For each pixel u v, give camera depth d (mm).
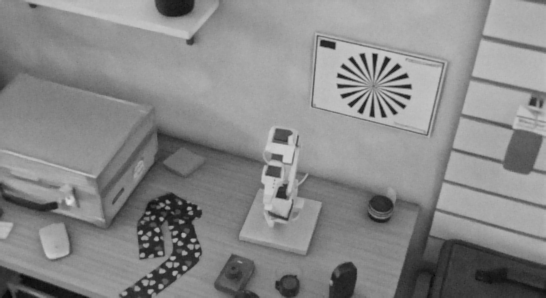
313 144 1715
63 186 1551
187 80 1736
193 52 1670
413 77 1476
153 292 1480
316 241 1607
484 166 1532
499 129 1457
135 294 1473
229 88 1700
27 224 1625
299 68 1582
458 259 1567
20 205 1609
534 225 1586
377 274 1536
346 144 1675
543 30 1285
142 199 1698
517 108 1410
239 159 1822
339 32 1482
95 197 1548
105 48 1771
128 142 1615
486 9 1327
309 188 1743
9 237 1592
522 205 1562
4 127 1627
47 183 1580
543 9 1260
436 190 1661
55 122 1646
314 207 1667
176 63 1713
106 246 1579
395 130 1592
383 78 1506
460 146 1522
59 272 1518
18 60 1926
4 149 1565
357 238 1617
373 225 1651
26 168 1575
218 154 1835
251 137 1779
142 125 1667
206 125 1813
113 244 1584
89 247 1575
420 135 1575
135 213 1661
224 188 1735
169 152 1836
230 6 1544
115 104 1707
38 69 1919
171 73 1741
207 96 1745
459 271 1541
